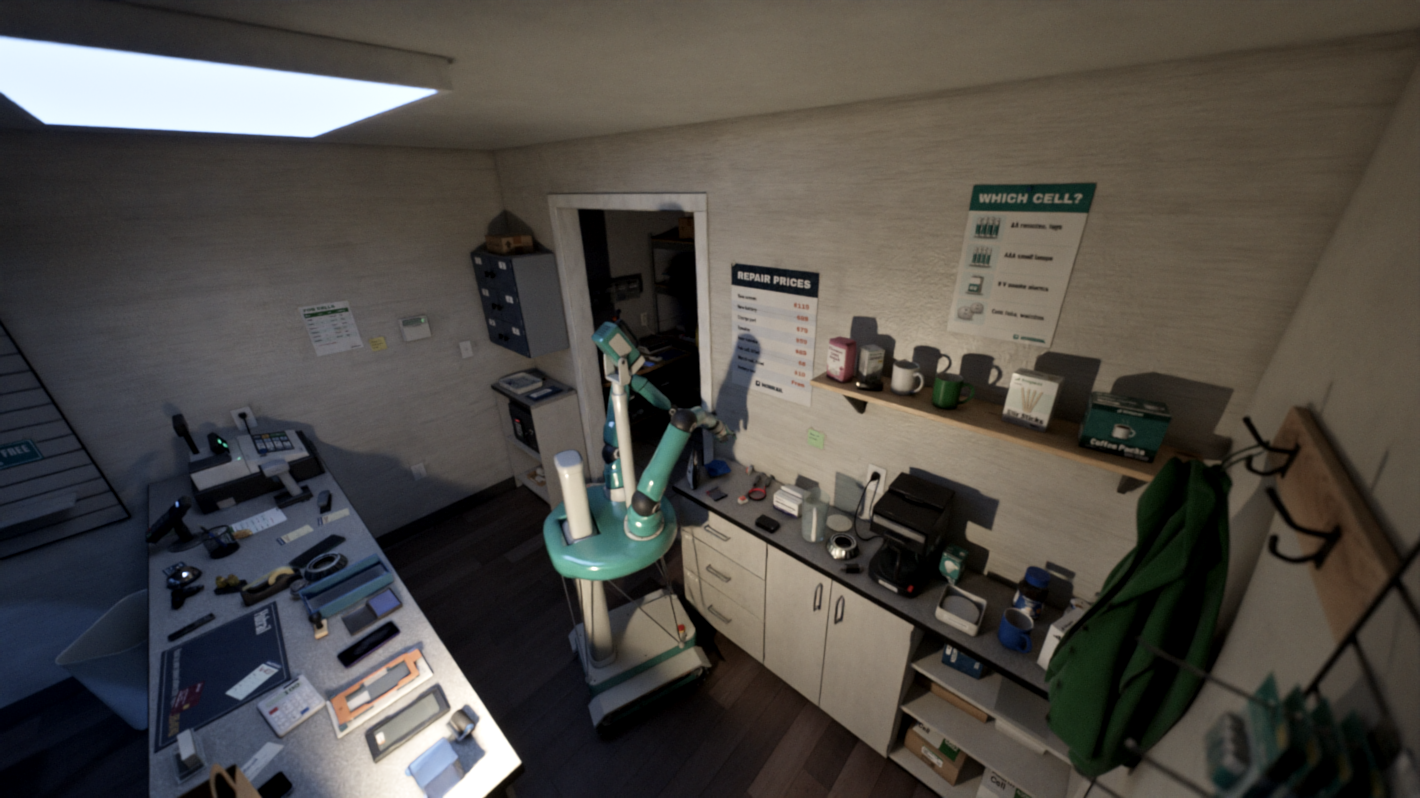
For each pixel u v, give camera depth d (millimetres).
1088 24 764
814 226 1671
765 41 827
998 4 672
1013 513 1528
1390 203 744
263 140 2217
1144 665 886
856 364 1736
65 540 2075
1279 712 428
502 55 888
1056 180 1189
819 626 1846
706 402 2348
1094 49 909
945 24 753
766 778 1859
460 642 2438
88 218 1908
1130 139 1079
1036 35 817
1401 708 389
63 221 1866
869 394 1527
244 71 750
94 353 2005
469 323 3133
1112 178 1120
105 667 1881
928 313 1505
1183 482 848
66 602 2122
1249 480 935
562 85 1153
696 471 2120
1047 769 1533
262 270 2326
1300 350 901
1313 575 572
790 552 1788
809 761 1912
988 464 1531
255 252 2292
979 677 1579
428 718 1200
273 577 1597
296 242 2393
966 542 1671
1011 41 849
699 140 1885
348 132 1992
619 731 2028
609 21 716
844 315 1705
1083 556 1429
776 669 2139
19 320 1848
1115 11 707
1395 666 409
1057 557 1480
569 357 3169
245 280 2290
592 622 1961
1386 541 495
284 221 2341
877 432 1769
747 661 2318
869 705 1799
